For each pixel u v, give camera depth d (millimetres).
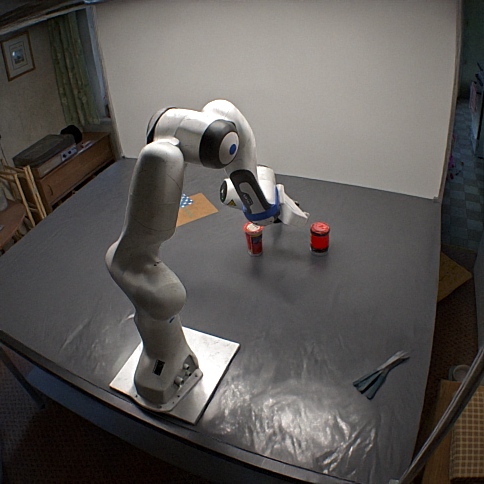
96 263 1510
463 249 2686
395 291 1262
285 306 1260
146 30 1740
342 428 904
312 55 1531
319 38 1473
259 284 1350
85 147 2921
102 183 2058
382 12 1299
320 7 1387
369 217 1605
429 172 1616
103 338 1200
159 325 894
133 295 814
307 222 1610
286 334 1169
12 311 1315
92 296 1360
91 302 1336
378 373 1007
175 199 795
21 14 402
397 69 1417
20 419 1832
